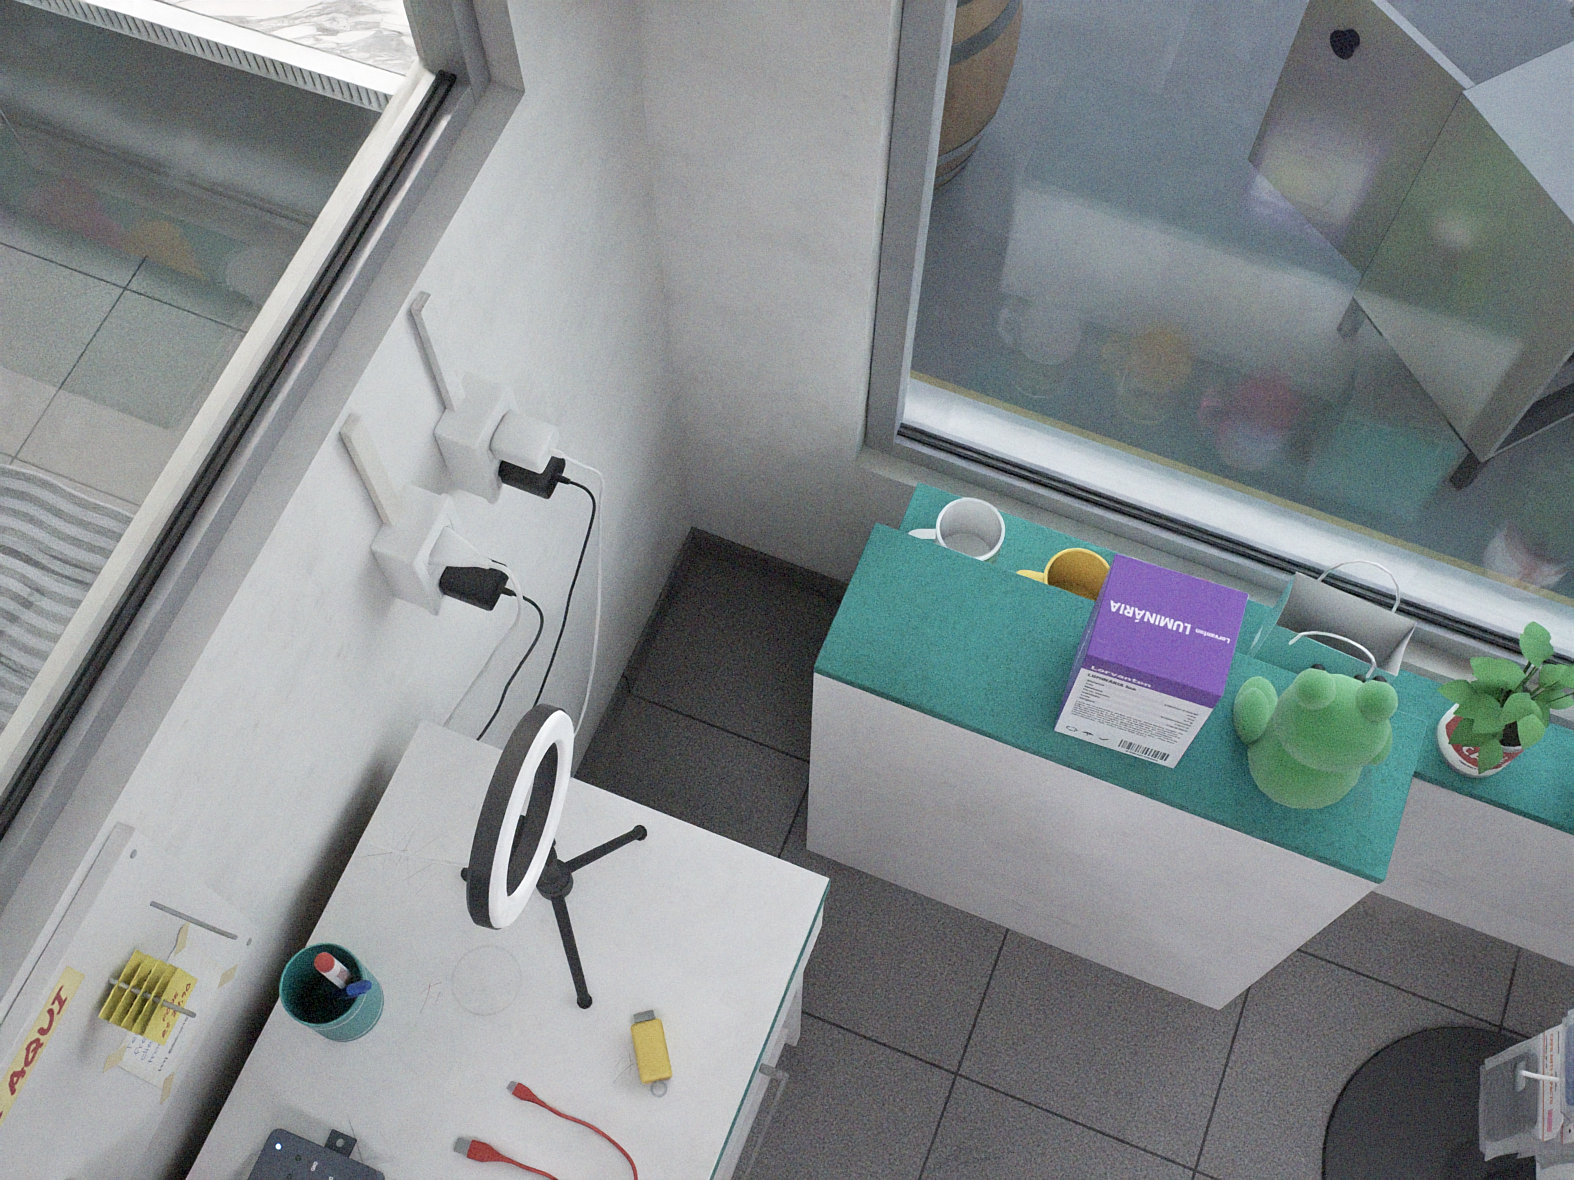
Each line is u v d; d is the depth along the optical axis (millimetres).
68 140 3027
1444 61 2393
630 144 1767
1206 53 3125
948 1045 2430
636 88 1725
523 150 1505
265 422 1303
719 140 1769
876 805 2215
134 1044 1347
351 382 1352
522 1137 1514
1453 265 2532
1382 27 2446
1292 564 2187
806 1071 2414
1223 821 1800
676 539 2599
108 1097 1338
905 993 2458
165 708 1245
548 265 1664
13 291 2904
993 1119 2391
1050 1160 2370
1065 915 2326
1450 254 2527
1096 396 2843
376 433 1419
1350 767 1657
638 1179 1501
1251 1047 2432
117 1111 1363
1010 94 3085
